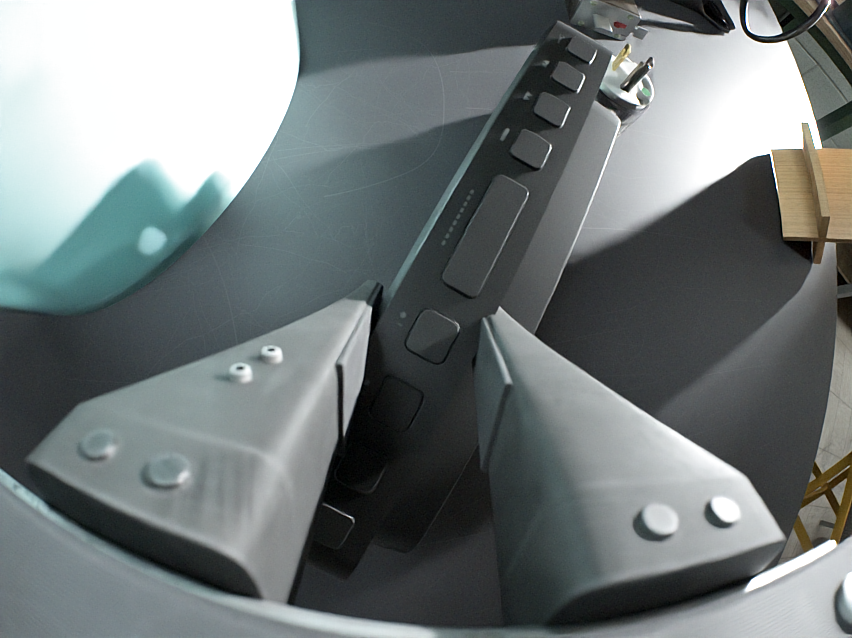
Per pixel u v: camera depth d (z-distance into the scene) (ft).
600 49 0.328
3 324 0.486
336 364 0.193
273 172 0.571
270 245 0.562
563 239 0.387
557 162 0.307
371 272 0.574
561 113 0.310
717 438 0.614
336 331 0.223
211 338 0.542
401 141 0.595
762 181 0.688
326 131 0.584
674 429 0.604
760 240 0.667
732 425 0.620
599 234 0.616
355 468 0.270
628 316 0.609
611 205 0.623
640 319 0.611
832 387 3.983
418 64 0.611
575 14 0.629
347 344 0.216
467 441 0.361
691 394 0.613
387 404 0.276
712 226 0.649
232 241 0.557
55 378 0.500
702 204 0.650
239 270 0.554
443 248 0.292
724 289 0.640
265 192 0.567
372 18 0.613
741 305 0.643
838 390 4.010
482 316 0.290
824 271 0.702
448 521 0.555
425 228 0.307
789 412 0.645
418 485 0.353
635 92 0.468
